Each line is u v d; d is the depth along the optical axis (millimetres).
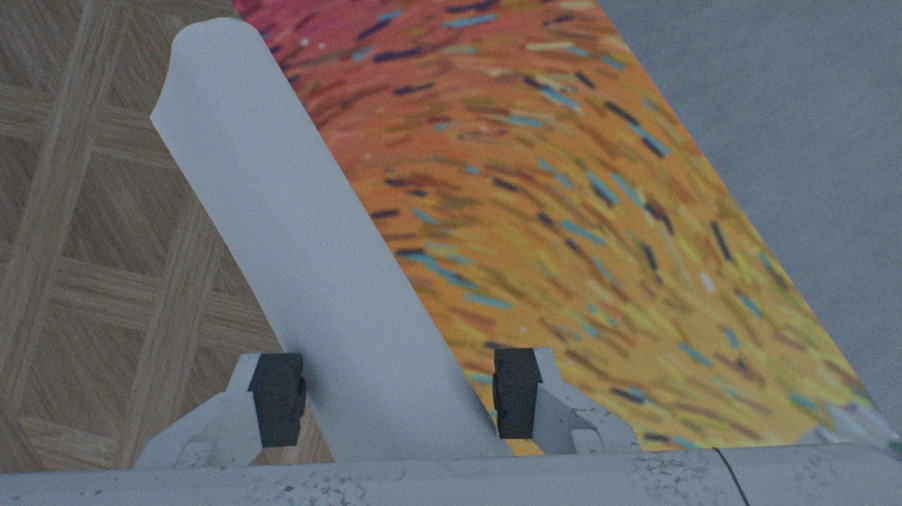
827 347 345
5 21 384
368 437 145
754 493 104
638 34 1304
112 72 378
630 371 348
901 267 1233
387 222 362
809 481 106
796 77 1281
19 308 365
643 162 360
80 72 378
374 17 375
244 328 358
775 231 1250
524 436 151
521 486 104
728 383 345
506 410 148
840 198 1252
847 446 115
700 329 349
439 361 154
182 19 379
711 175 357
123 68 378
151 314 361
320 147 177
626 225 356
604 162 361
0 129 377
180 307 361
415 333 155
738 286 350
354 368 148
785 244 1247
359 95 371
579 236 357
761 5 1299
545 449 147
